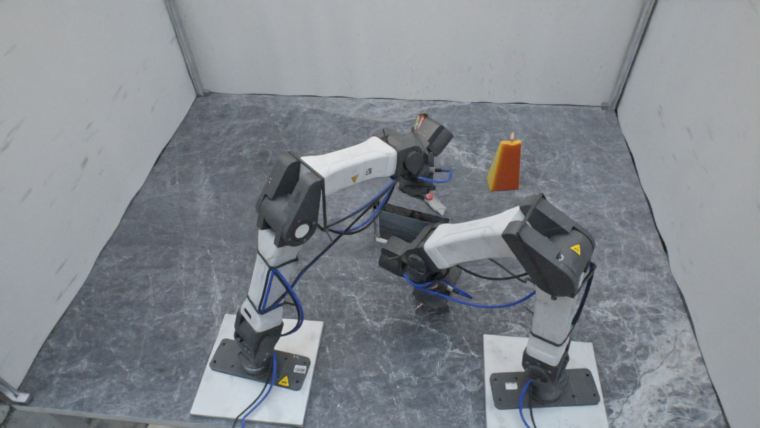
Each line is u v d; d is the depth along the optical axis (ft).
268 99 5.629
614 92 5.128
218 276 3.978
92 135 4.026
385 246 3.159
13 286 3.328
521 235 2.274
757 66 2.997
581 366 3.330
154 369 3.456
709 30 3.542
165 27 4.985
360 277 3.928
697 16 3.736
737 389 3.024
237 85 5.645
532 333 2.776
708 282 3.406
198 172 4.829
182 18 5.151
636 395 3.227
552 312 2.571
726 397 3.127
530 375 2.957
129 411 3.262
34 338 3.538
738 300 3.050
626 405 3.185
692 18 3.805
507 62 5.091
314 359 3.426
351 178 2.837
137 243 4.241
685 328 3.539
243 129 5.268
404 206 4.434
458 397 3.255
